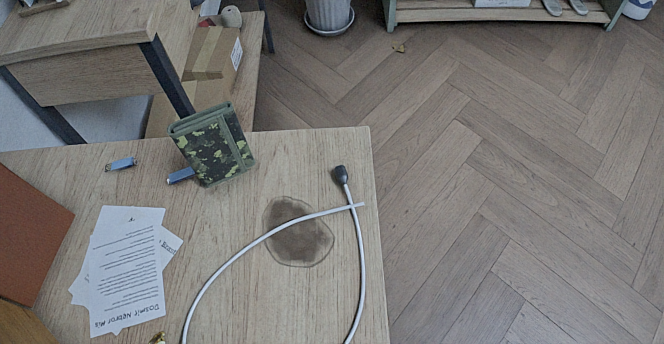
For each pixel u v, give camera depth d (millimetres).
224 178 459
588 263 1130
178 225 436
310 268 405
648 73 1541
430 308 1088
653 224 1182
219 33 1247
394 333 1057
